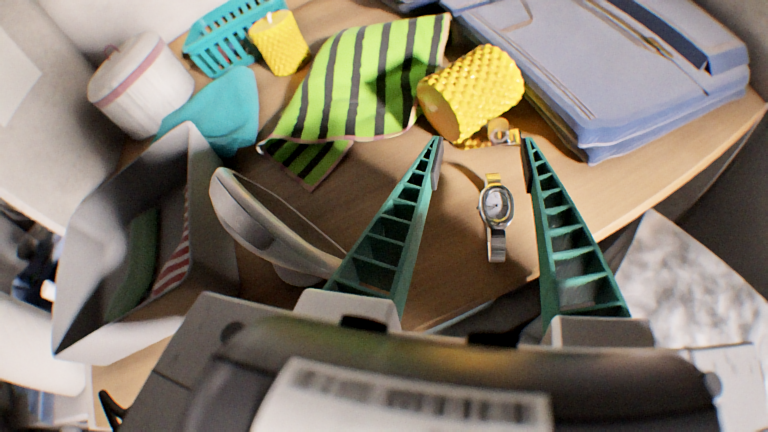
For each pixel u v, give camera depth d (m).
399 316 0.088
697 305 0.187
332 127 0.306
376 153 0.292
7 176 0.230
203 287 0.215
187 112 0.391
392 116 0.308
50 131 0.321
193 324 0.061
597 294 0.077
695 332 0.178
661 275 0.212
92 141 0.414
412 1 0.368
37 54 0.296
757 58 0.166
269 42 0.357
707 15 0.196
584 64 0.226
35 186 0.277
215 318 0.062
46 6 0.302
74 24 0.367
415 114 0.283
